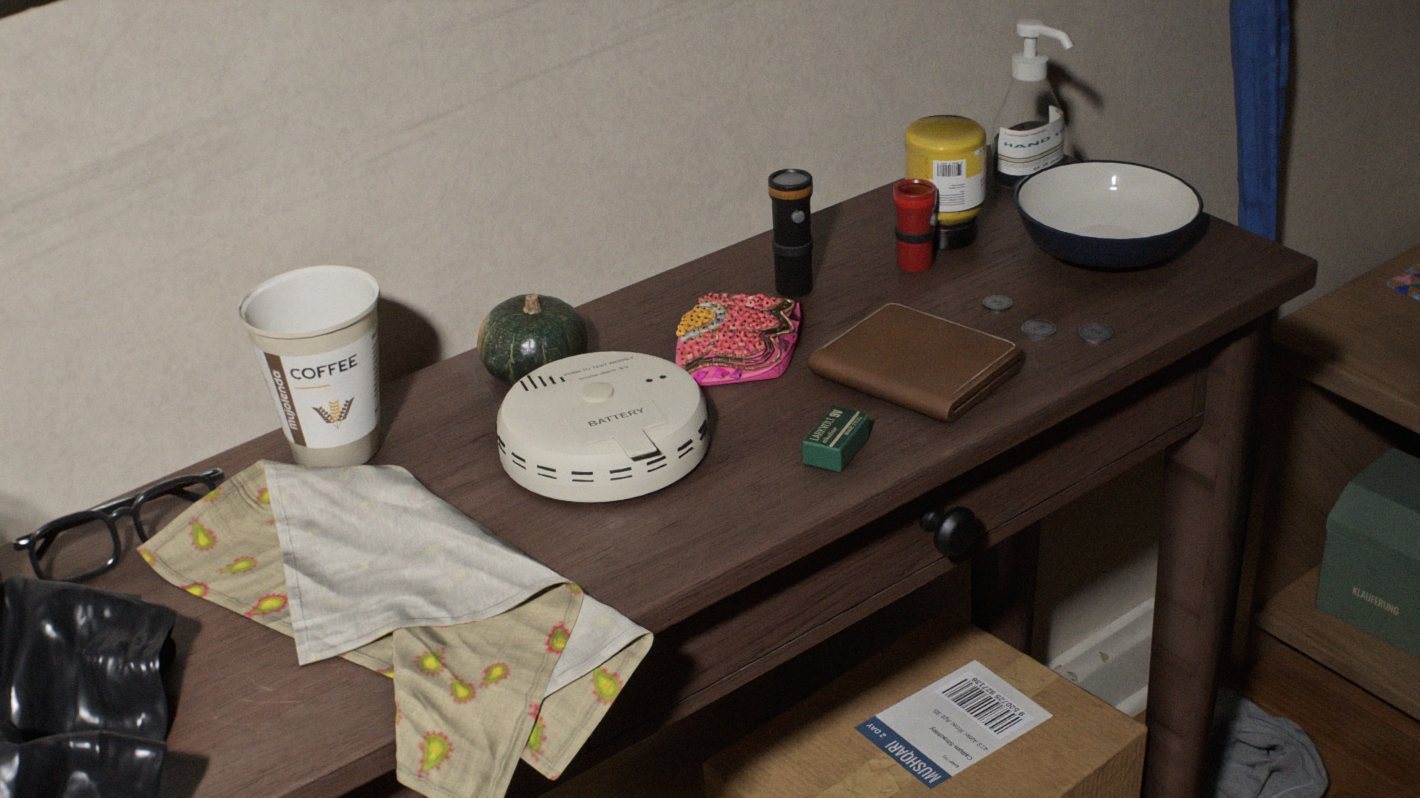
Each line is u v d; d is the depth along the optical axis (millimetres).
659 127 1338
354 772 906
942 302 1284
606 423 1088
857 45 1434
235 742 912
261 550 1052
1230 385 1355
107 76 1038
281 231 1164
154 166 1084
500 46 1217
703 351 1205
